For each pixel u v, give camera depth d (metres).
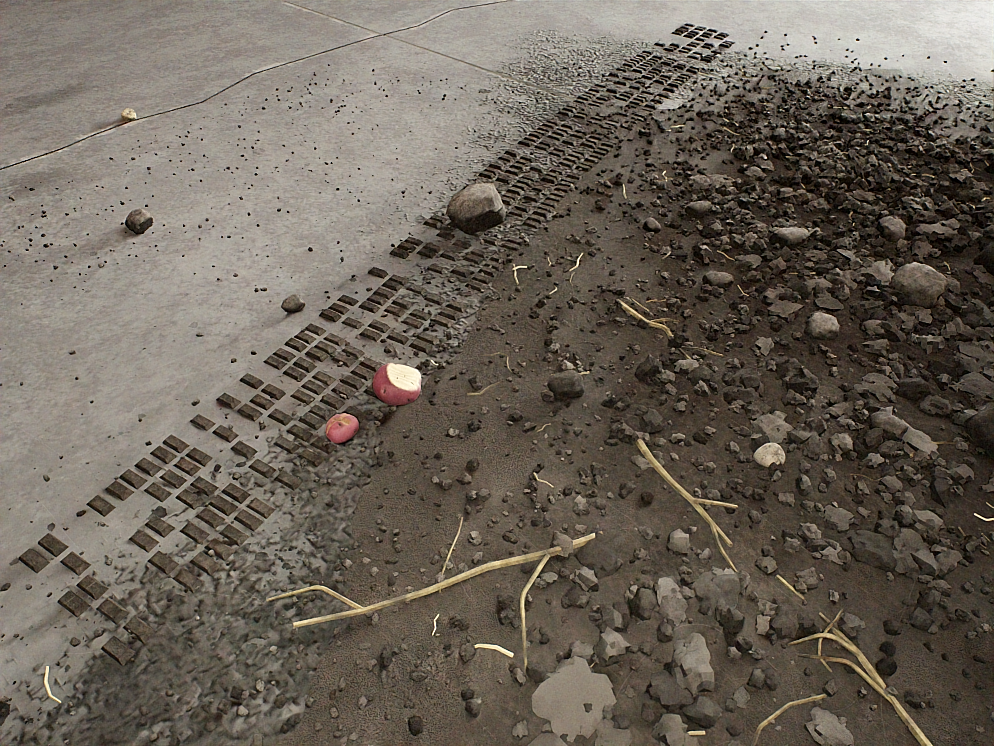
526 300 1.023
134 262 1.069
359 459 0.795
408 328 0.971
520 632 0.642
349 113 1.502
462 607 0.659
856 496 0.759
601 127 1.482
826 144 1.400
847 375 0.916
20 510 0.731
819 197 1.275
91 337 0.937
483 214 1.123
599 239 1.152
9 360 0.899
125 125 1.425
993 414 0.807
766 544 0.719
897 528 0.720
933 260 1.128
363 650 0.628
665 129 1.484
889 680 0.619
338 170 1.309
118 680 0.605
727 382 0.886
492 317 0.993
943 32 2.060
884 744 0.579
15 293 1.003
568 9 2.118
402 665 0.618
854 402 0.870
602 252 1.123
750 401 0.850
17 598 0.658
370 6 2.082
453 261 1.097
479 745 0.572
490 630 0.642
